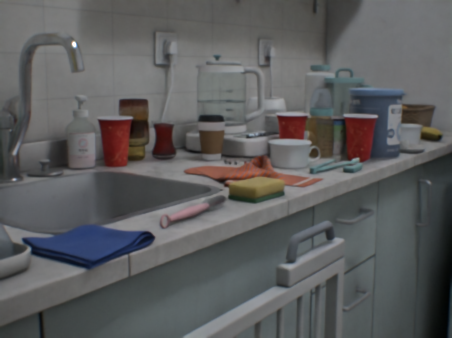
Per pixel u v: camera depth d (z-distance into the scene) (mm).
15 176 1171
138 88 1559
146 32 1563
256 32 1972
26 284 628
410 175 1586
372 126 1412
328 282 1091
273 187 1031
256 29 1970
